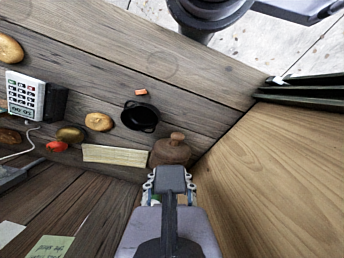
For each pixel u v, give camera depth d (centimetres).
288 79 22.3
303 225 12.8
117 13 23.5
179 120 34.2
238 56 96.9
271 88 25.0
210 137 36.9
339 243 10.5
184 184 7.8
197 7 17.9
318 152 15.0
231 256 17.0
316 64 97.3
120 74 28.9
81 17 24.0
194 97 30.9
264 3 20.6
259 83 28.6
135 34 25.0
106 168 45.1
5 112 32.2
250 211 18.1
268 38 90.5
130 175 46.4
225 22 20.3
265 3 20.6
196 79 28.7
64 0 22.9
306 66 98.3
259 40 91.3
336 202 11.8
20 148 42.0
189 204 13.6
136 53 26.6
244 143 26.7
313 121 17.4
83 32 25.2
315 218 12.4
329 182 12.9
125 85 30.1
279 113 23.1
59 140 31.8
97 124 34.4
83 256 26.6
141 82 29.6
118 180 47.3
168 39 25.2
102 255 27.7
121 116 28.2
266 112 26.1
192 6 18.1
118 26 24.5
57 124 36.6
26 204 31.2
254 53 95.5
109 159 41.7
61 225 29.9
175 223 7.7
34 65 28.8
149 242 7.8
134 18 23.8
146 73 28.5
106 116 33.6
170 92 30.5
